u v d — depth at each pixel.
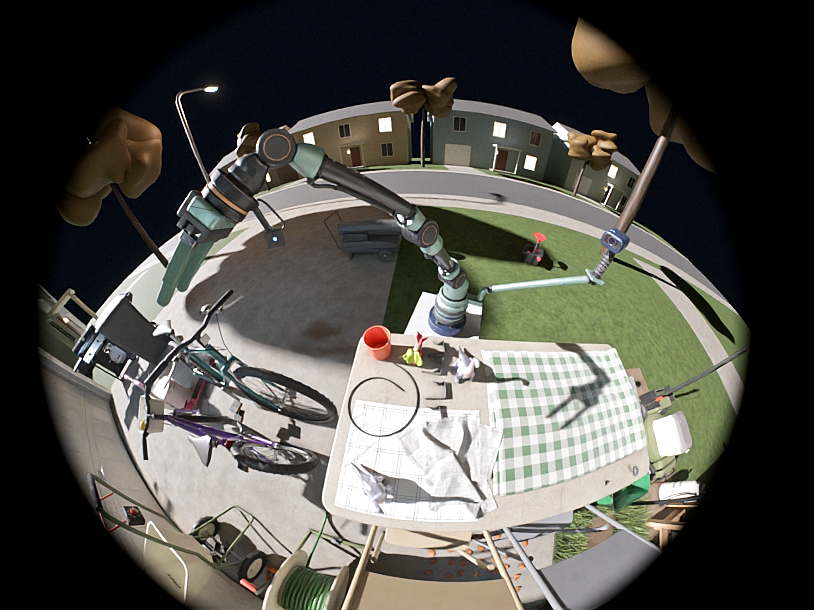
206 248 0.161
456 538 0.376
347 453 0.404
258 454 0.687
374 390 0.521
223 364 0.636
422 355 0.587
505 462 0.347
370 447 0.414
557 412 0.402
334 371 1.334
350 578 0.406
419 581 0.184
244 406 1.130
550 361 0.514
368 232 2.104
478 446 0.390
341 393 1.219
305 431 1.039
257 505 0.659
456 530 0.255
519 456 0.349
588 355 0.500
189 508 0.472
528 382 0.483
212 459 0.805
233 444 0.623
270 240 0.184
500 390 0.480
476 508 0.282
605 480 0.217
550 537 0.414
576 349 0.531
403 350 0.604
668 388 0.497
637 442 0.230
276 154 0.125
